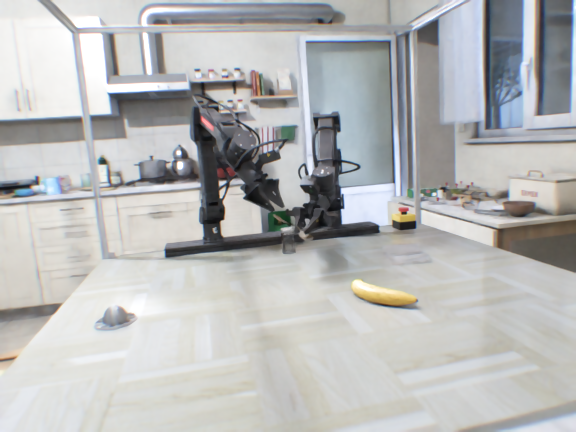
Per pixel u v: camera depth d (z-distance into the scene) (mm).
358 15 3844
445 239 1419
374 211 3966
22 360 741
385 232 1585
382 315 840
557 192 1886
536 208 2010
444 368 632
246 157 1132
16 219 2981
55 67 3108
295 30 1489
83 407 590
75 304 1015
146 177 3400
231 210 3291
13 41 3019
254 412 557
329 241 1500
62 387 645
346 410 549
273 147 3794
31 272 3046
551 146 2214
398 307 874
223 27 1436
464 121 2790
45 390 639
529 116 2385
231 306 940
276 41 3727
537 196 1995
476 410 530
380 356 681
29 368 711
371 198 3940
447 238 1431
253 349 733
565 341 686
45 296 3090
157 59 3545
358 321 819
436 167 4229
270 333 792
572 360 628
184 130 3675
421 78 4059
